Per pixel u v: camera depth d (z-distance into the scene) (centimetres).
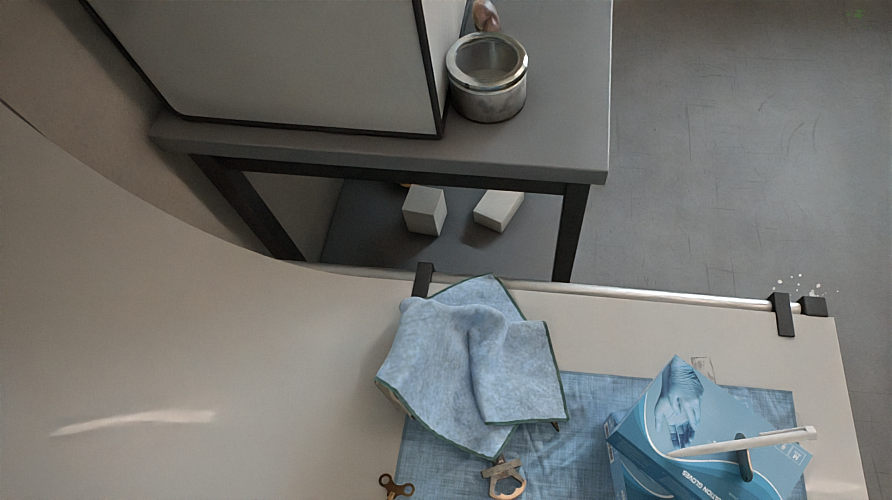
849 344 140.7
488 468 56.0
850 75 185.0
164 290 56.7
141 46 60.3
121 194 54.4
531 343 64.0
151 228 56.6
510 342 63.9
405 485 56.6
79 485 48.1
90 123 62.4
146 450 52.4
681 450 46.3
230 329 60.5
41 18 56.0
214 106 67.7
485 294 67.2
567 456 58.6
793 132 173.6
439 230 124.9
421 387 53.0
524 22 79.6
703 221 157.8
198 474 54.5
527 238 125.6
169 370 55.4
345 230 126.4
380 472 57.8
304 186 118.1
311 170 76.6
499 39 68.3
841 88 182.3
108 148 65.1
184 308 57.9
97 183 52.4
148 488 51.7
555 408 60.2
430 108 64.4
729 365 63.5
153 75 64.0
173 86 65.3
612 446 55.9
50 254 48.3
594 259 151.7
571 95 72.9
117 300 52.9
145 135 70.7
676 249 153.4
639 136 172.5
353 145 68.7
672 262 151.5
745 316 66.4
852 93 181.3
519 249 124.2
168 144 70.4
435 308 52.4
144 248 55.8
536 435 59.5
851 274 150.1
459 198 130.7
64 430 47.9
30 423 46.0
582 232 155.8
